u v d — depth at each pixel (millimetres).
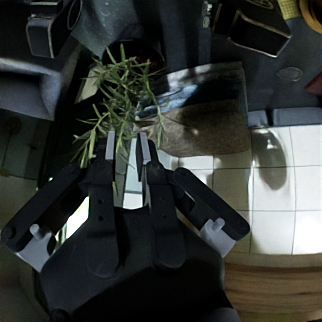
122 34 240
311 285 213
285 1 147
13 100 898
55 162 1162
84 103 1118
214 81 319
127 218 75
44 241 61
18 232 53
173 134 360
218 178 526
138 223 75
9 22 435
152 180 96
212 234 84
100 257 51
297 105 418
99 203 71
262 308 190
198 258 66
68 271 50
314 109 395
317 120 385
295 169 408
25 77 910
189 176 105
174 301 51
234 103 279
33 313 920
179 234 65
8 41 456
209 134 343
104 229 62
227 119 279
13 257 1319
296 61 267
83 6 204
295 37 211
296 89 353
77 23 241
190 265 63
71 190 89
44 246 59
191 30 261
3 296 888
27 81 916
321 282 207
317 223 337
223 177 519
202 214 96
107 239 57
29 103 967
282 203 407
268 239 402
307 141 403
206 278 60
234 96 294
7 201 1395
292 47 236
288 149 431
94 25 251
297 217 375
